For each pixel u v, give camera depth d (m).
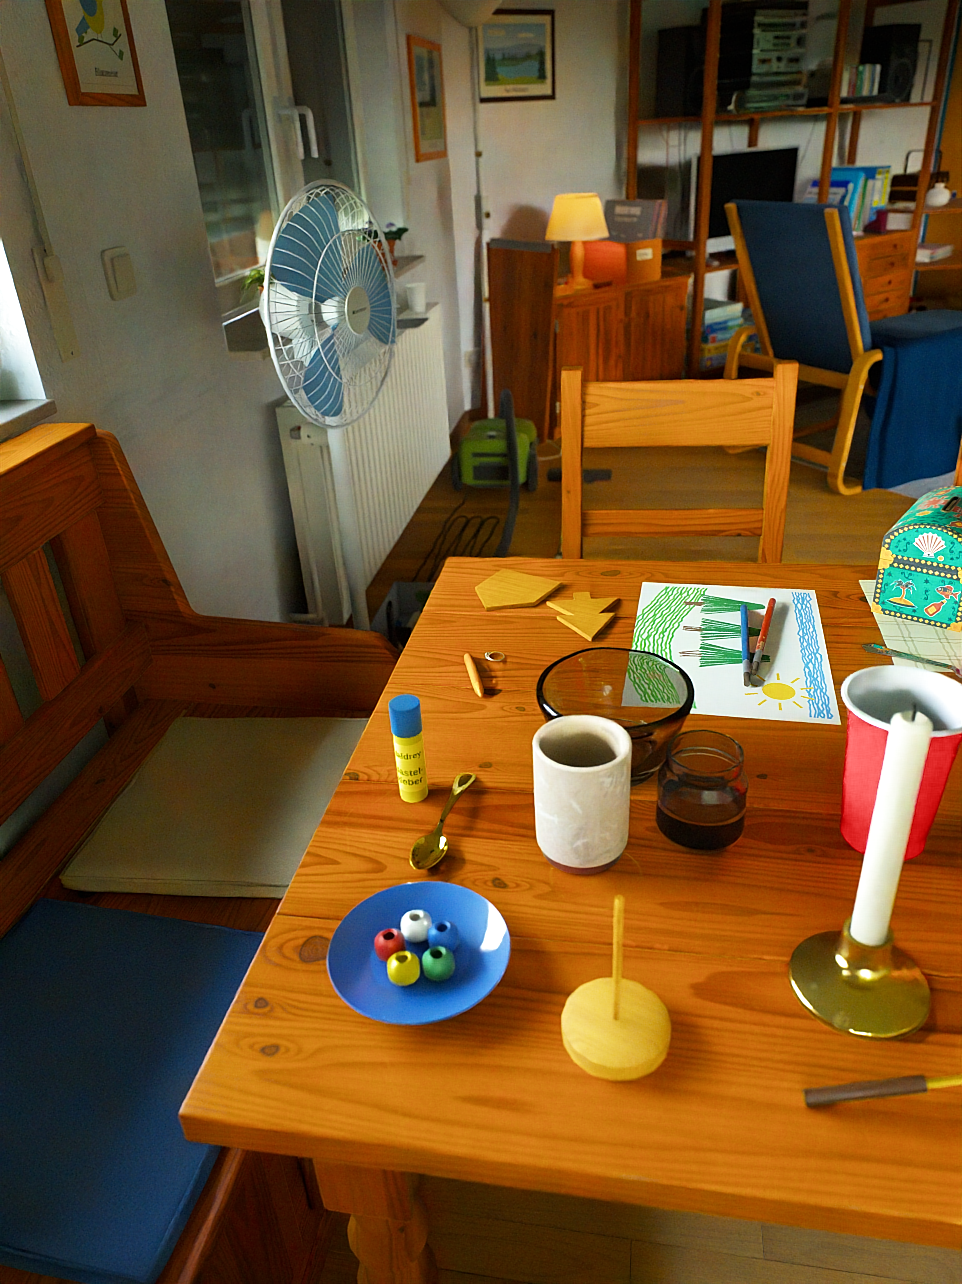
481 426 3.713
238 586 2.073
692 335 4.409
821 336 3.383
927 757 0.665
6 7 1.276
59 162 1.401
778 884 0.712
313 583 2.286
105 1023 0.955
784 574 1.185
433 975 0.633
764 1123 0.545
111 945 1.044
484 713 0.943
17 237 1.315
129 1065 0.910
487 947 0.658
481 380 4.390
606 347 4.149
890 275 5.086
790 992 0.625
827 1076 0.569
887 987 0.608
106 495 1.387
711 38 3.821
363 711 1.492
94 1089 0.888
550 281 3.840
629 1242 1.190
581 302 3.969
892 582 1.052
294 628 1.458
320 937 0.691
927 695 0.717
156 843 1.192
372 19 3.006
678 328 4.358
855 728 0.690
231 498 2.022
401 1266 0.716
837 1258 1.159
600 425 1.582
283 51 2.442
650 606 1.128
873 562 2.909
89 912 1.093
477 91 3.505
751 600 1.127
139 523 1.401
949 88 5.679
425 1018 0.604
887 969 0.602
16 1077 0.900
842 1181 0.513
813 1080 0.567
